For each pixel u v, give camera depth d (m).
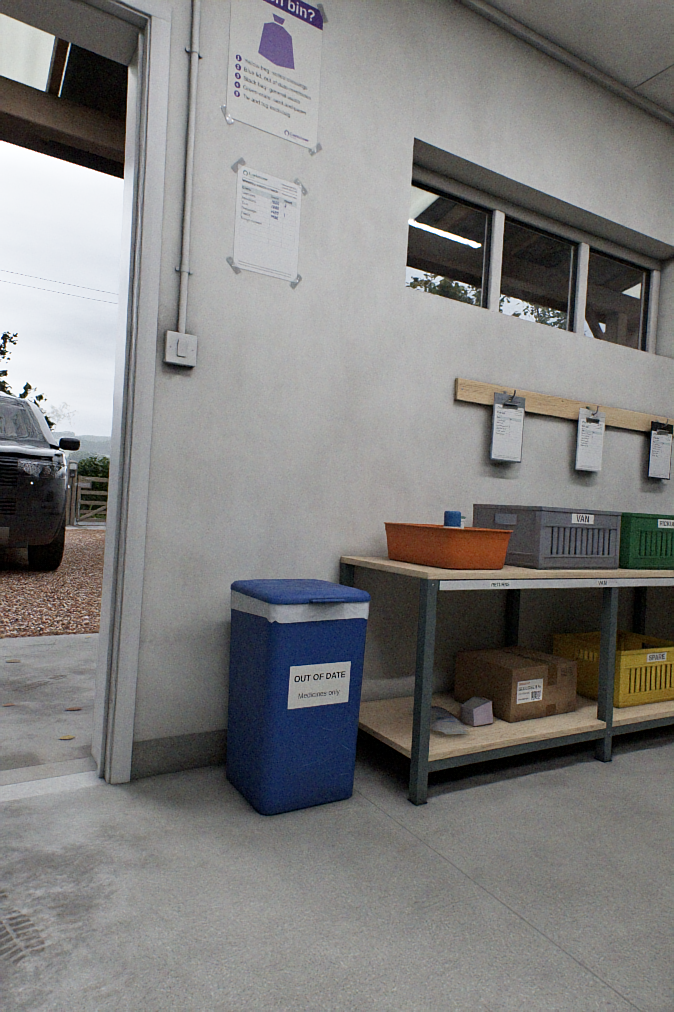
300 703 1.663
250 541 1.974
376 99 2.167
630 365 2.888
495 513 2.350
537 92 2.546
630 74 2.698
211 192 1.885
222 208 1.903
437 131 2.301
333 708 1.716
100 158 3.593
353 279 2.139
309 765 1.687
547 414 2.601
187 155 1.831
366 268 2.164
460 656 2.258
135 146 1.817
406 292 2.251
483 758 1.866
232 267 1.923
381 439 2.213
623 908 1.348
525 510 2.100
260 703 1.656
